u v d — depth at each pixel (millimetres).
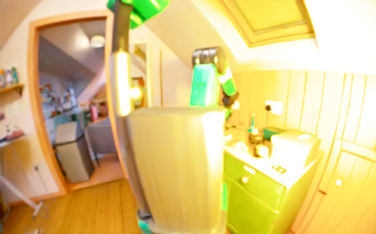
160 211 289
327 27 411
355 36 346
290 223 890
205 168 237
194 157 230
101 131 1623
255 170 655
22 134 614
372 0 172
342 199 648
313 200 825
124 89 259
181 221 295
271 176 563
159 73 1526
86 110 4710
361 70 449
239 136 1014
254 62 956
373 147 486
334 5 301
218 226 314
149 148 230
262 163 641
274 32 793
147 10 219
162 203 277
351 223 589
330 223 716
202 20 822
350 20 306
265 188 619
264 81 1011
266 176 603
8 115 497
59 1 472
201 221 289
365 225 508
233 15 837
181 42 1231
